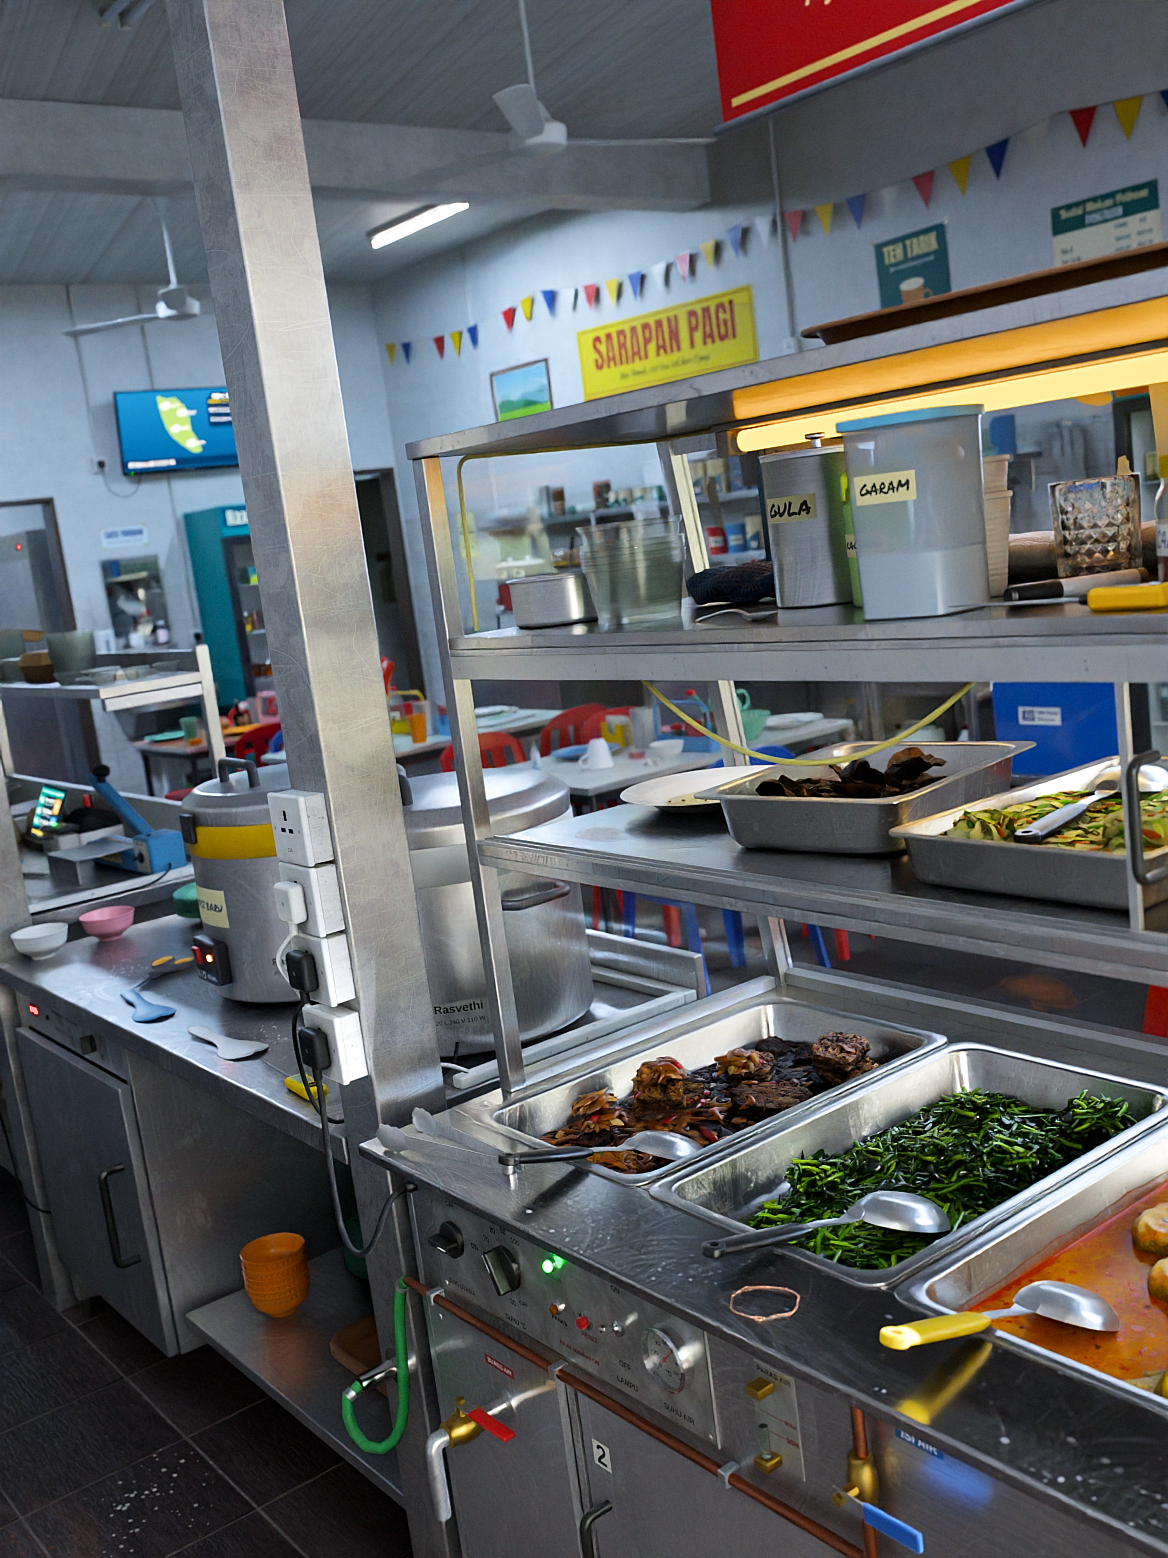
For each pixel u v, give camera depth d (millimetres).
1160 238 6034
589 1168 1658
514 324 9430
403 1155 1766
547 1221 1550
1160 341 1408
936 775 1789
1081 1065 1778
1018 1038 1888
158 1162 2740
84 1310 3289
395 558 10995
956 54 6599
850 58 3222
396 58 5847
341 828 1826
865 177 7110
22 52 5275
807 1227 1446
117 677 3581
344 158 6603
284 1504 2538
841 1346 1255
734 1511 1472
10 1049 3219
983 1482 1175
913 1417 1148
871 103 7000
